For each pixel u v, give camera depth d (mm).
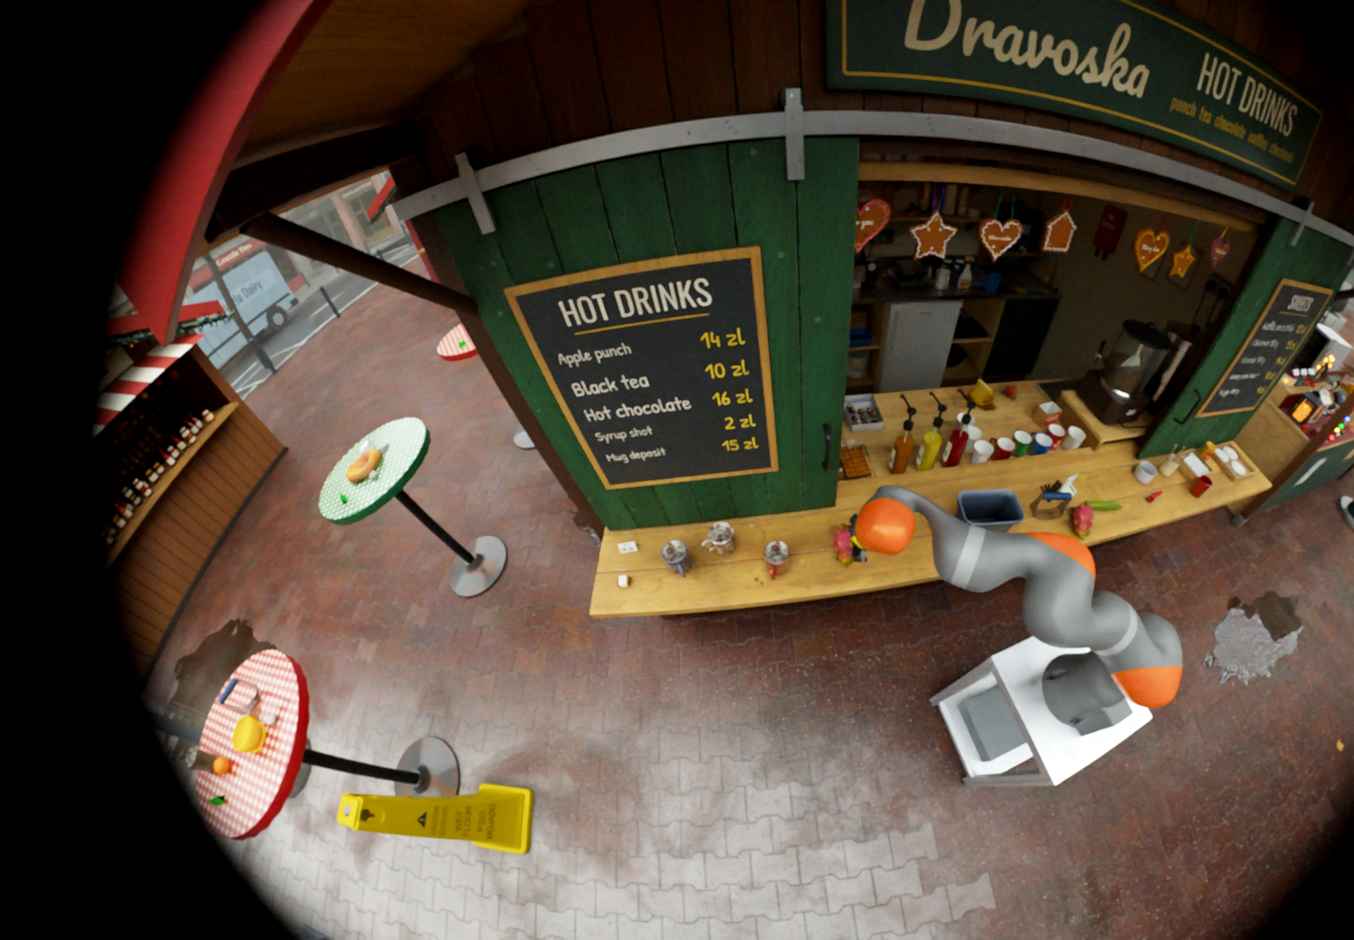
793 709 1711
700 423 1019
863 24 470
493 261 659
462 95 466
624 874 1190
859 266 2588
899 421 1747
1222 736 1240
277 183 252
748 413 1012
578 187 597
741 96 561
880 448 1638
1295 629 1475
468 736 1555
